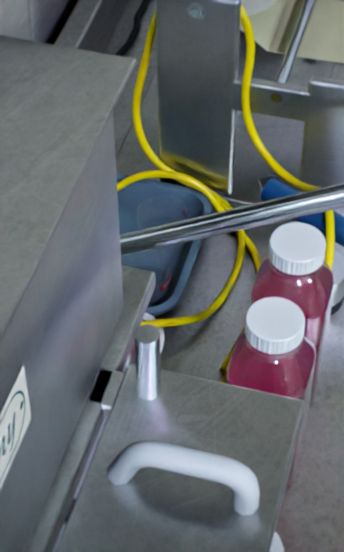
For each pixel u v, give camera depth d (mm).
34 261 456
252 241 1110
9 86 525
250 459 573
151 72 1274
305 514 919
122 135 1208
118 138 1205
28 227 468
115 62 535
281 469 570
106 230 569
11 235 465
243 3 1072
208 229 654
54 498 566
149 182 1130
